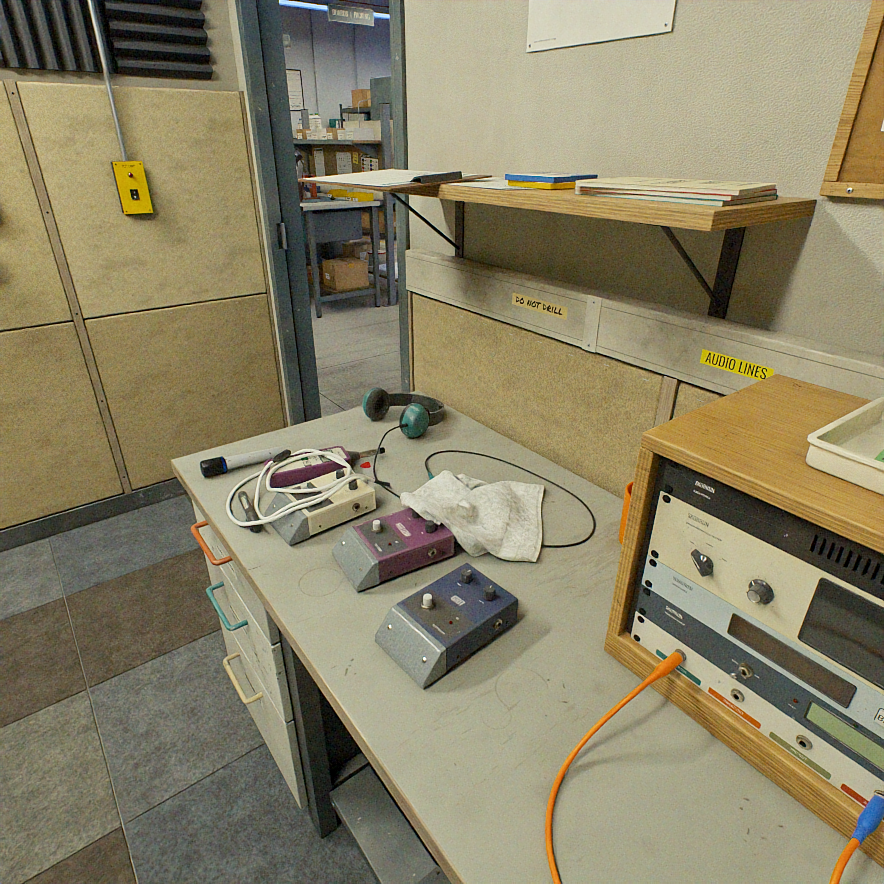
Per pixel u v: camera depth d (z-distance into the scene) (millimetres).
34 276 1907
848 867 546
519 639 793
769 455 582
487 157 1216
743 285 871
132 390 2219
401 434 1343
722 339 868
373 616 830
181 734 1491
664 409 988
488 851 557
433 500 971
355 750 1290
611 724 678
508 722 680
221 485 1143
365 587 873
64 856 1237
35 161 1799
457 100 1240
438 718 684
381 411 1407
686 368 928
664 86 883
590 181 784
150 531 2261
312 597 864
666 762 637
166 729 1504
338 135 4864
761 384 751
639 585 712
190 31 1914
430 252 1429
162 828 1288
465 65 1195
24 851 1245
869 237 731
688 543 633
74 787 1368
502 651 774
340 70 10505
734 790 610
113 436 2235
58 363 2038
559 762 637
